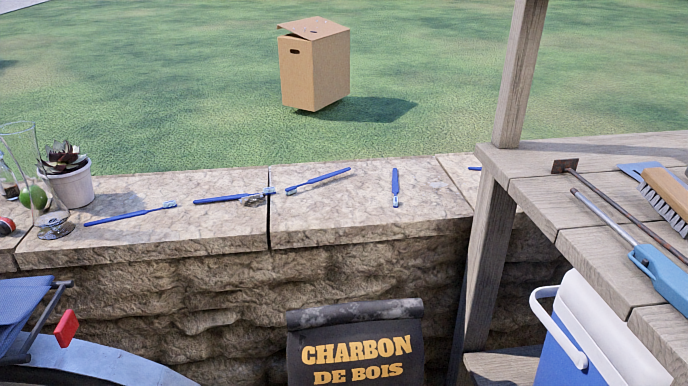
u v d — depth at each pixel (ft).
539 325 3.996
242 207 3.296
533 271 3.584
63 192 3.184
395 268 3.382
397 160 3.955
